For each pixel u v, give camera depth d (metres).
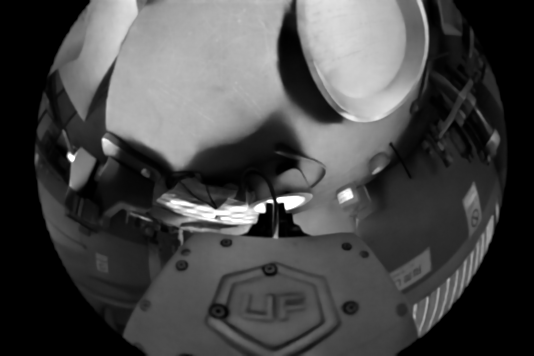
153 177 0.145
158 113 0.087
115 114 0.060
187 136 0.121
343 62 0.071
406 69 0.056
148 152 0.121
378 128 0.166
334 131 0.156
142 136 0.099
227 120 0.118
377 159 0.245
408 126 0.178
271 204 0.125
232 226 0.708
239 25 0.053
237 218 0.486
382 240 0.313
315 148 0.179
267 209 0.112
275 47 0.071
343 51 0.064
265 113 0.120
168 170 0.160
